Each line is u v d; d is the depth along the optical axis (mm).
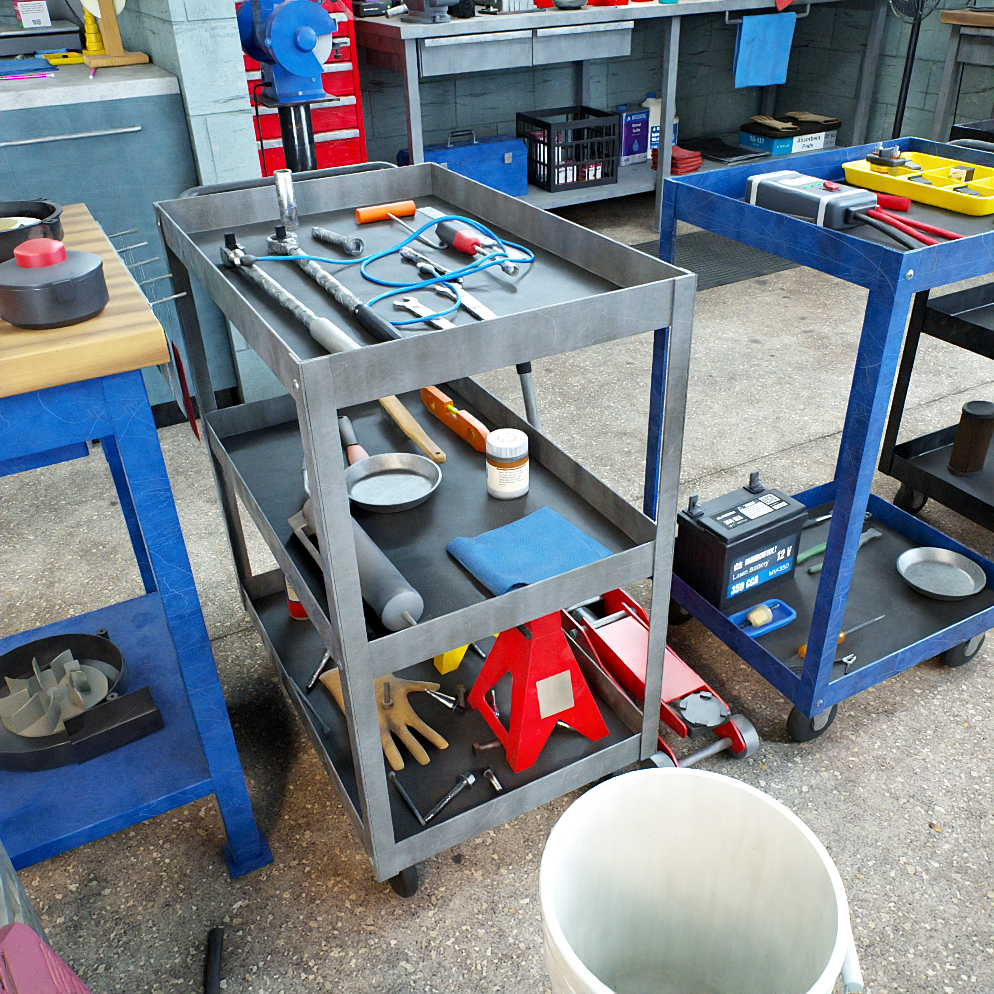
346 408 1641
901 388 1955
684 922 1168
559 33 3433
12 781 1283
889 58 4284
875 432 1185
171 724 1366
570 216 4372
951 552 1738
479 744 1414
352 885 1354
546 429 2549
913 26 3851
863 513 1256
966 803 1444
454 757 1394
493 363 933
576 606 1753
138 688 1433
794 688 1458
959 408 2580
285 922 1307
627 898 1144
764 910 1071
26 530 2195
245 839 1358
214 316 2534
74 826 1214
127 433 998
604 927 1153
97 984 1238
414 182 1517
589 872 1078
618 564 1161
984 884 1324
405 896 1300
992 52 3433
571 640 1538
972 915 1284
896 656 1492
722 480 2291
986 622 1590
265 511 1358
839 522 1265
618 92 4490
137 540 1605
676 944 1193
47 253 934
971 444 1995
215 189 1431
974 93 3969
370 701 1061
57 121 2153
